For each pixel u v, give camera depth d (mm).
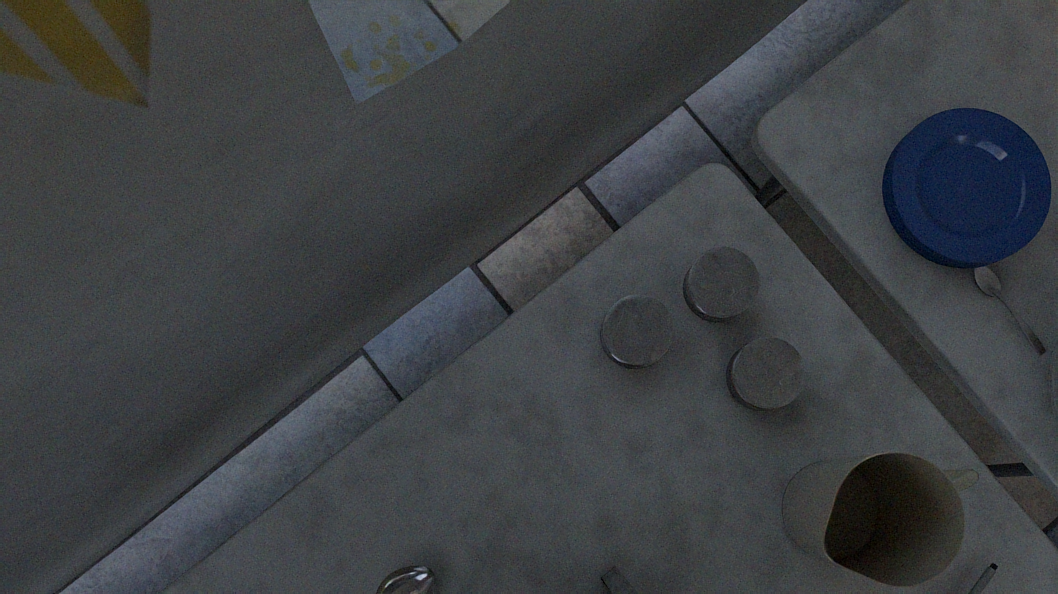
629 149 2079
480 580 1214
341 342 1759
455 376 1252
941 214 1249
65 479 1301
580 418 1245
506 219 1777
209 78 776
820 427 1245
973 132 1253
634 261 1276
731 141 2083
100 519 1602
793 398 1193
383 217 1337
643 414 1246
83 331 987
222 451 1801
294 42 797
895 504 1172
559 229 2053
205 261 1050
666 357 1257
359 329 1766
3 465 1108
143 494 1649
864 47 1322
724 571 1218
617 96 1617
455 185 1396
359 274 1483
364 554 1218
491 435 1241
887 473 1148
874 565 1126
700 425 1245
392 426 1242
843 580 1217
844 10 2130
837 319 1266
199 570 1214
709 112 2093
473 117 1187
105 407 1214
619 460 1237
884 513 1207
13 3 445
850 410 1249
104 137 743
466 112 1154
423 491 1230
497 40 1044
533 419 1245
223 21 717
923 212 1237
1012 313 1258
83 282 892
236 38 746
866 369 1257
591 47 1314
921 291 1272
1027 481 1981
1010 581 1218
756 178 2072
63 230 799
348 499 1228
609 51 1383
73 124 706
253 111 865
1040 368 1258
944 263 1248
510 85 1190
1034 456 1242
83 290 907
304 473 1974
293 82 857
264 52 786
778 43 2117
